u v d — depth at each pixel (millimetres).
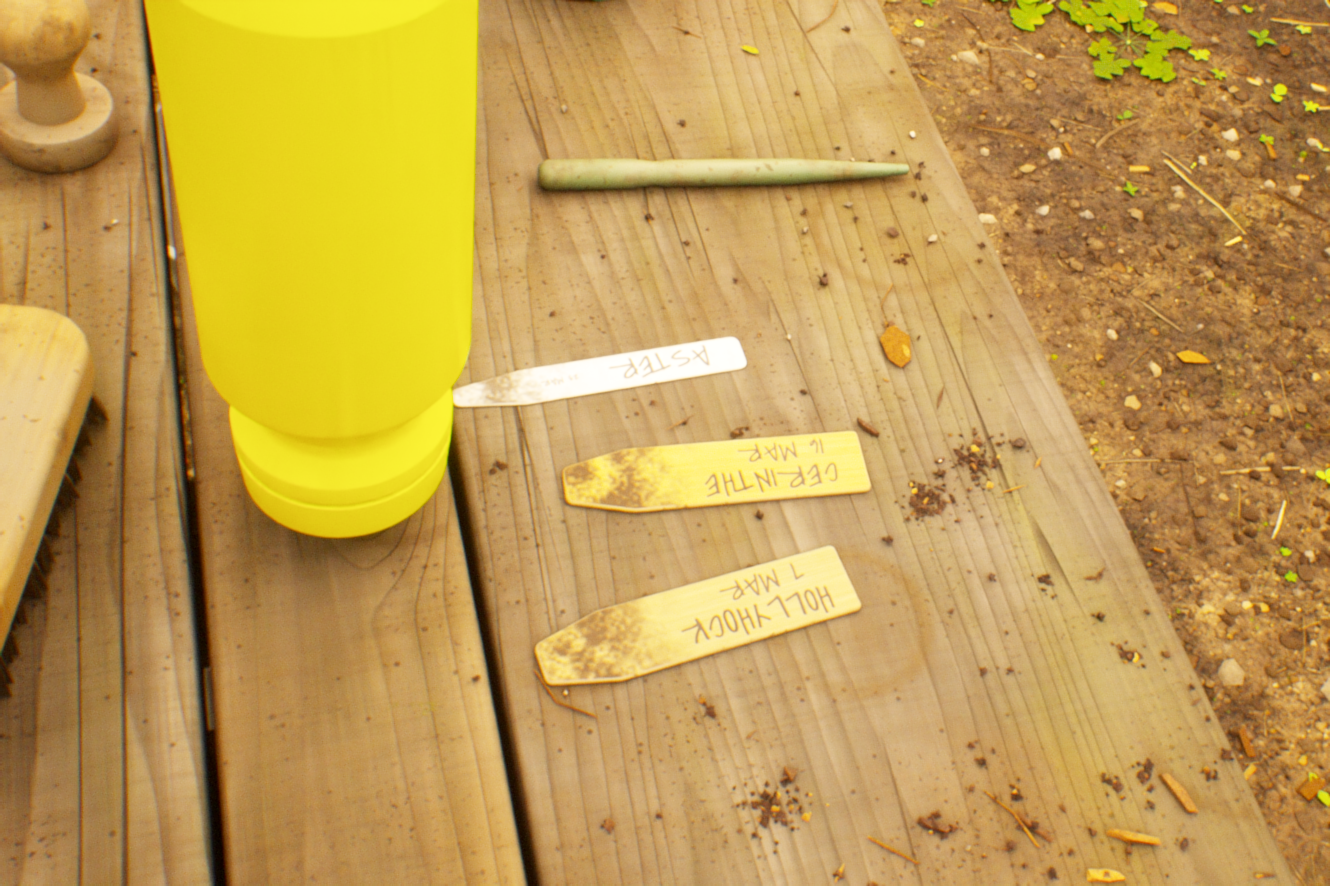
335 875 490
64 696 510
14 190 631
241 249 434
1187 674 586
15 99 639
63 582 534
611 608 559
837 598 577
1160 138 2009
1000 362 664
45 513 513
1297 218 1957
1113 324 1796
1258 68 2132
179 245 629
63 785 494
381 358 470
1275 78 2126
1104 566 609
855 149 728
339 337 457
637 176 682
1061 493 627
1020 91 2021
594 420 610
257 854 490
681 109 724
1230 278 1876
